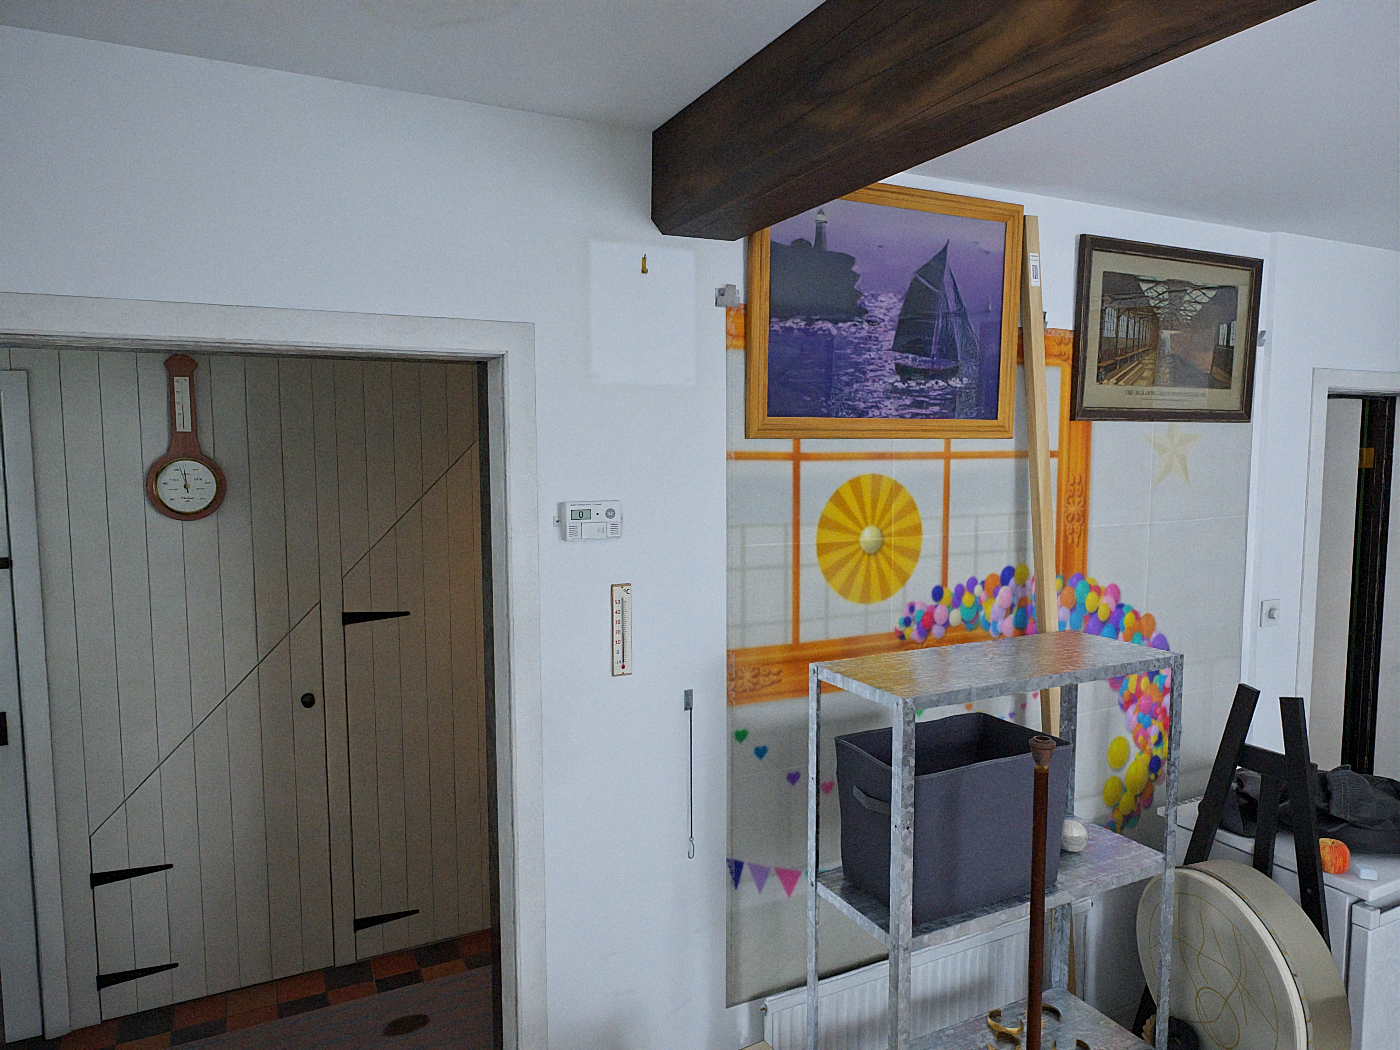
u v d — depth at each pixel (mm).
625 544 1974
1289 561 3010
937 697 1658
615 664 1975
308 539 3123
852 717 2282
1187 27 990
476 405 3343
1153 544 2738
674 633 2043
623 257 1922
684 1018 2131
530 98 1743
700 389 2026
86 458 2822
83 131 1491
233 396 2989
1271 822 2238
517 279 1826
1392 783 2446
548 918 1960
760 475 2111
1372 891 2059
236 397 2993
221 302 1597
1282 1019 1878
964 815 1739
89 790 2892
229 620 3033
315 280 1662
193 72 1553
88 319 1498
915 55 1182
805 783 2233
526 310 1839
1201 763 2921
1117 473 2645
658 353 1974
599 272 1901
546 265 1850
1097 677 1844
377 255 1706
